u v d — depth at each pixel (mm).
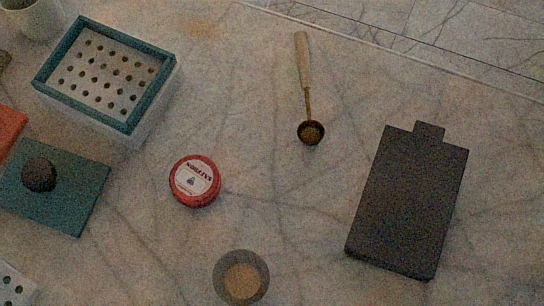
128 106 611
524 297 494
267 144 598
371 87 602
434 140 542
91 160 611
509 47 1549
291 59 632
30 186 573
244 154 598
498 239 518
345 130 588
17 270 581
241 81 632
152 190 600
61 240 596
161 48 615
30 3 714
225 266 547
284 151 591
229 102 625
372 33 1643
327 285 531
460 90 582
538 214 519
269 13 662
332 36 634
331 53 626
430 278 494
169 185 599
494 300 498
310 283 534
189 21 677
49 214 594
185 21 678
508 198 531
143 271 568
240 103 622
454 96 581
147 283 562
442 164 532
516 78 1509
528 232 515
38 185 572
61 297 572
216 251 563
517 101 566
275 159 589
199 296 548
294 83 620
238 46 651
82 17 649
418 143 544
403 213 520
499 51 1549
